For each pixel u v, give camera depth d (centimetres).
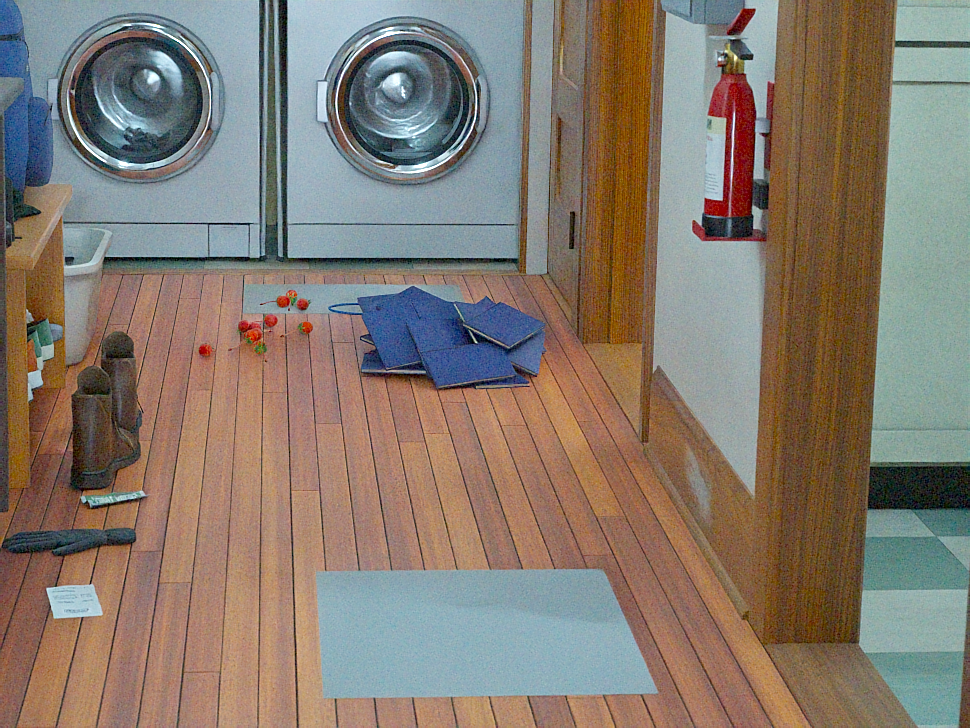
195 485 451.3
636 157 571.7
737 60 366.8
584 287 578.7
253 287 645.0
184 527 424.2
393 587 392.7
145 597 385.4
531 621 377.2
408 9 668.7
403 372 542.1
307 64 669.8
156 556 407.1
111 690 343.9
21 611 377.4
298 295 635.3
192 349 568.5
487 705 340.9
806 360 357.8
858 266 355.1
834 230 353.5
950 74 418.7
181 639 366.0
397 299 563.0
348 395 525.0
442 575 399.5
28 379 460.2
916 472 443.8
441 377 533.1
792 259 354.4
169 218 676.4
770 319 362.6
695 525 426.1
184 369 547.0
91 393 453.4
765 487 366.4
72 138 664.3
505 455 477.3
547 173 665.9
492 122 678.3
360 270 670.6
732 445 402.2
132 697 341.3
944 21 416.4
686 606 386.3
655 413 472.4
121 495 440.5
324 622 374.8
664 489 454.6
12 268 434.1
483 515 435.3
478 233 685.6
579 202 586.9
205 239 678.9
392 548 414.3
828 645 367.5
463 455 476.7
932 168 423.1
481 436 491.9
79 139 664.2
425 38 666.5
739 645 368.2
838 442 361.2
